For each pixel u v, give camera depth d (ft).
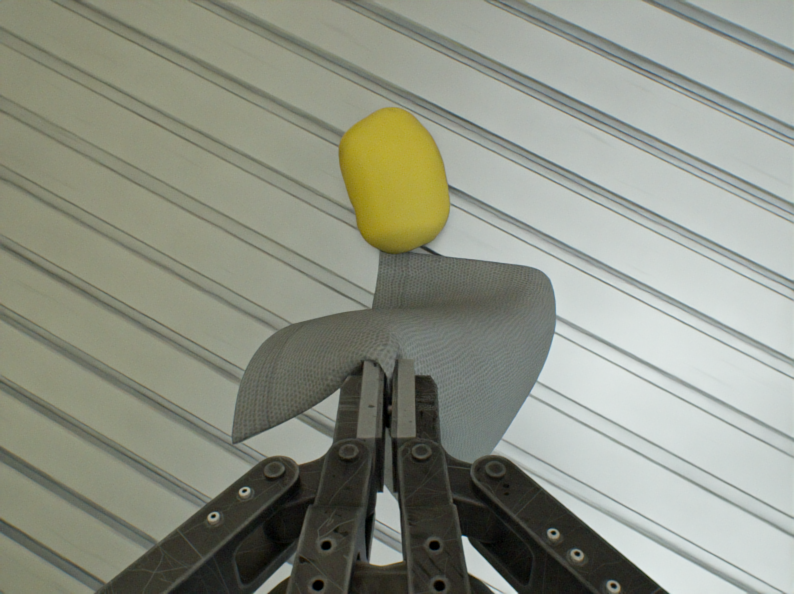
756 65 1.174
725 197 1.172
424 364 0.701
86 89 1.302
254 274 1.255
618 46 1.202
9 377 1.298
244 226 1.264
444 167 1.130
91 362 1.323
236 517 0.449
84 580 1.284
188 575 0.411
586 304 1.190
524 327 0.999
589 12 1.207
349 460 0.492
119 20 1.305
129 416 1.270
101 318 1.283
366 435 0.524
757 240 1.164
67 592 1.271
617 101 1.196
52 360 1.290
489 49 1.223
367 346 0.627
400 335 0.662
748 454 1.153
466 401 0.800
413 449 0.498
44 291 1.297
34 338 1.301
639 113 1.192
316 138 1.251
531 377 1.015
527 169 1.209
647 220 1.222
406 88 1.237
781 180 1.163
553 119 1.207
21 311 1.300
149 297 1.274
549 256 1.199
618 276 1.217
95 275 1.287
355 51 1.249
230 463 1.247
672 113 1.186
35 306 1.298
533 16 1.250
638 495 1.169
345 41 1.252
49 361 1.291
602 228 1.192
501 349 0.901
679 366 1.170
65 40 1.310
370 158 1.069
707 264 1.171
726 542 1.152
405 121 1.099
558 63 1.210
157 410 1.269
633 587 0.396
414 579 0.386
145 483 1.262
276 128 1.260
